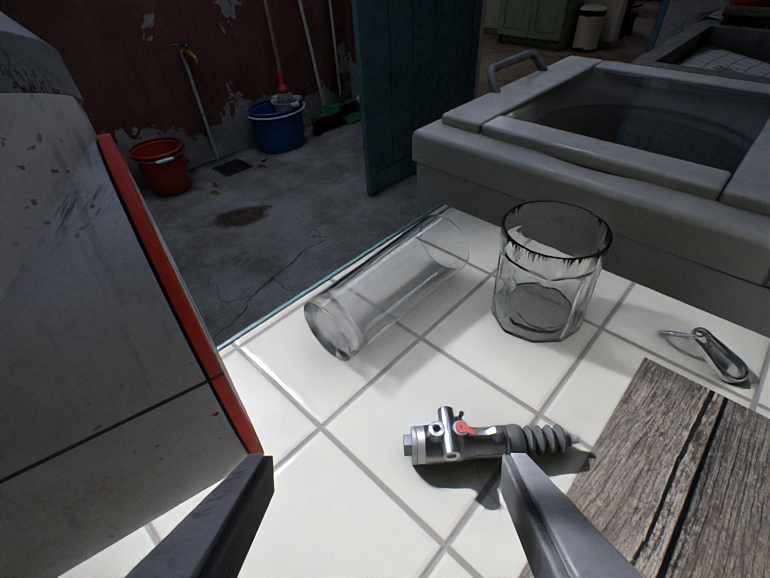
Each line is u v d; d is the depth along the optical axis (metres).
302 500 0.253
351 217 2.137
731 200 0.451
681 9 1.734
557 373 0.318
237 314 1.623
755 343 0.334
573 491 0.251
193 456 0.102
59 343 0.082
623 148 0.536
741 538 0.230
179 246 1.986
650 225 0.477
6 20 0.092
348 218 2.131
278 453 0.276
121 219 0.092
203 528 0.067
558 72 0.807
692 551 0.226
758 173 0.475
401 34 1.958
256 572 0.225
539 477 0.081
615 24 4.494
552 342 0.341
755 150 0.520
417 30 2.022
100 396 0.086
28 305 0.081
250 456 0.089
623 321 0.356
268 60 2.706
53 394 0.082
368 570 0.224
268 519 0.245
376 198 2.278
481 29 2.474
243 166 2.626
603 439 0.275
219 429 0.103
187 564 0.060
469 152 0.600
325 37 2.941
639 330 0.348
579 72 0.808
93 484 0.090
